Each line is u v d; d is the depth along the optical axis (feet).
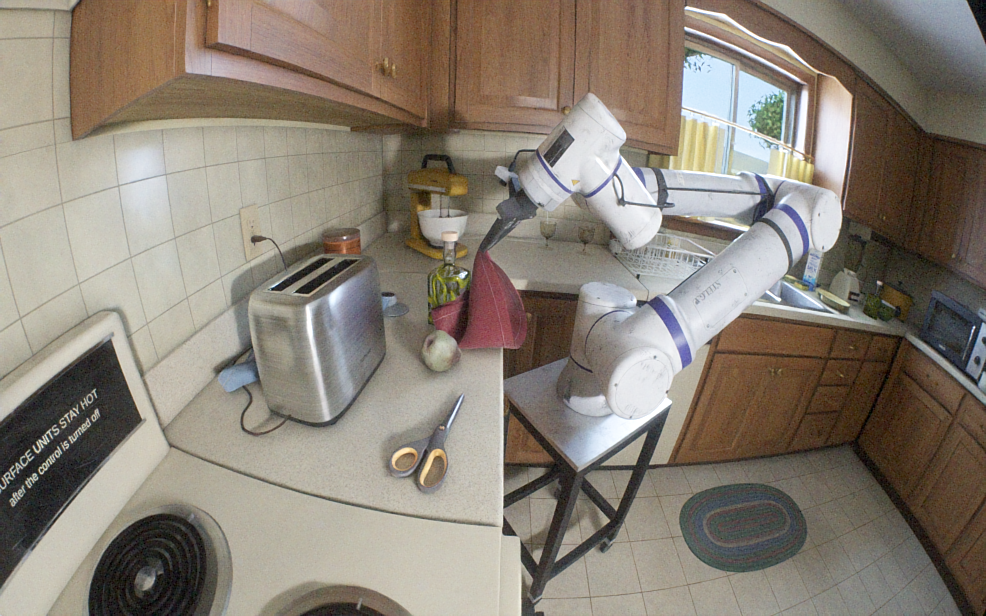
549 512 4.581
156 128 1.275
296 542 1.090
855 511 3.206
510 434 4.712
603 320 2.424
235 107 1.588
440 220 4.063
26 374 0.563
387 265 4.076
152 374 1.405
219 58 0.804
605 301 2.511
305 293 1.653
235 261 2.177
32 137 0.536
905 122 2.313
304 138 2.914
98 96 0.688
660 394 2.056
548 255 4.668
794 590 2.652
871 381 3.651
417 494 1.366
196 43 0.684
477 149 5.129
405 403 1.890
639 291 3.651
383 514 1.253
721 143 4.321
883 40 1.869
